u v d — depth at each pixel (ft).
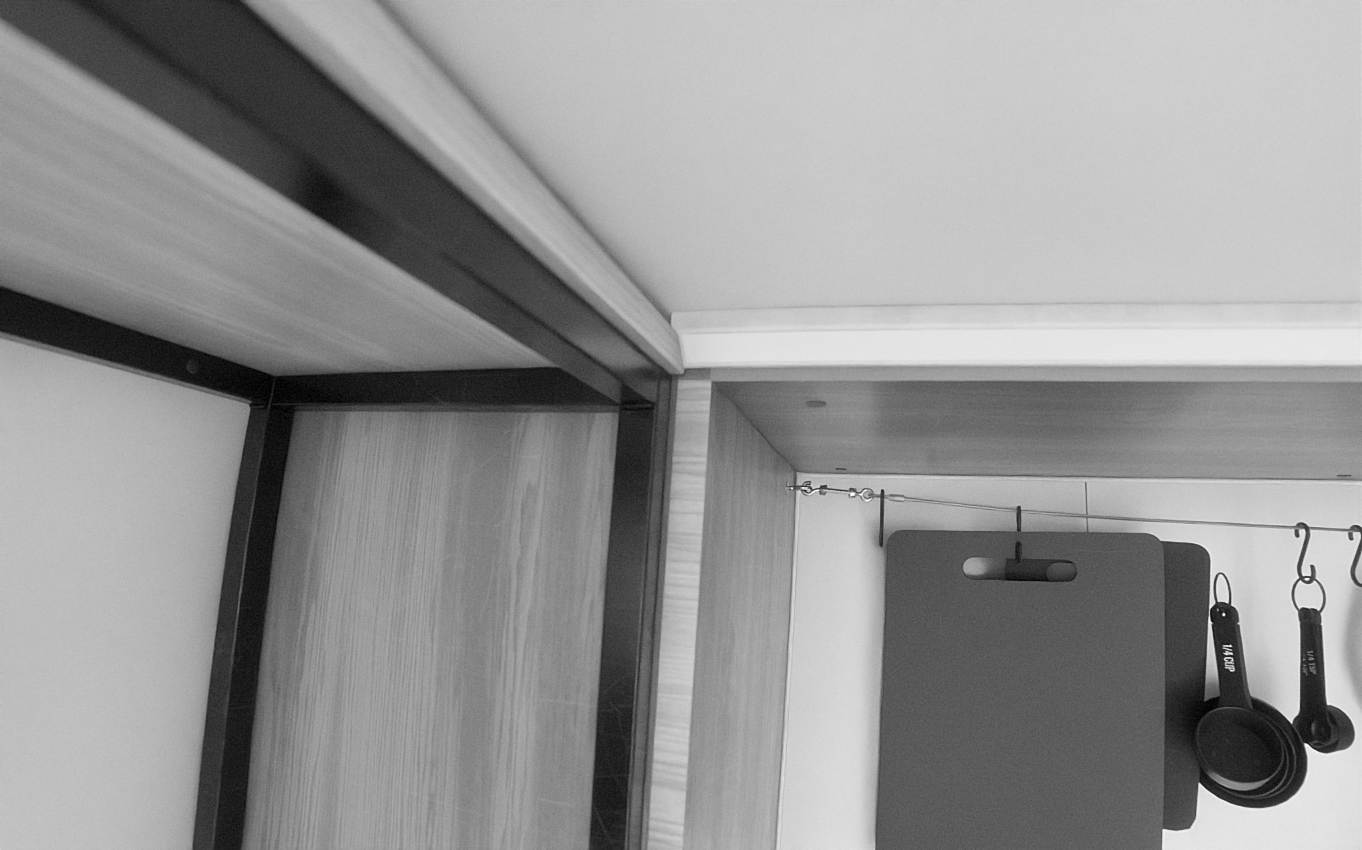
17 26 0.251
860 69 0.489
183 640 1.160
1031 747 1.665
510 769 1.056
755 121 0.570
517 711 1.076
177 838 1.111
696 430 1.093
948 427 1.355
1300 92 0.440
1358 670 1.655
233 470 1.290
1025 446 1.521
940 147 0.580
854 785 2.006
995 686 1.738
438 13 0.449
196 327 0.983
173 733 1.125
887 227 0.745
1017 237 0.733
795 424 1.430
